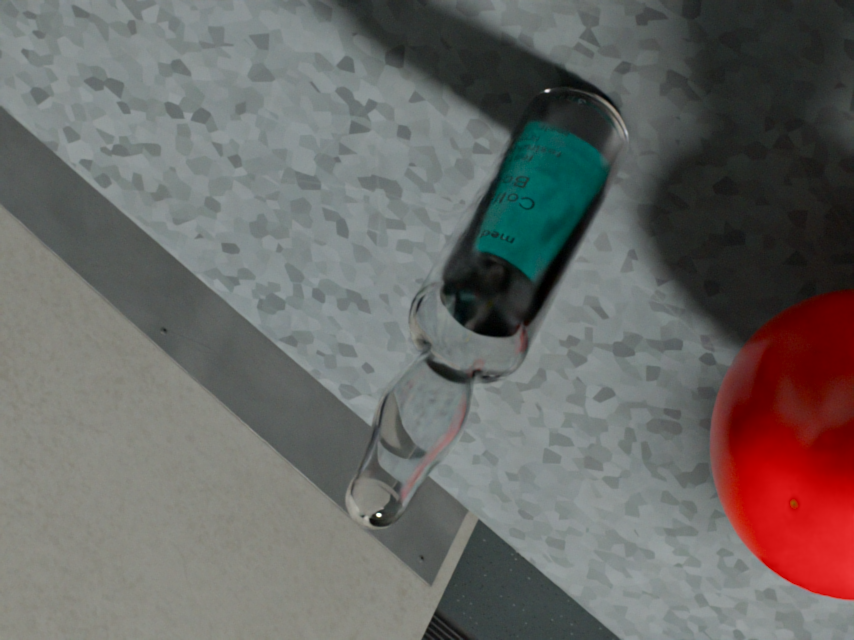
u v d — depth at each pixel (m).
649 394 0.196
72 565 1.290
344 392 0.212
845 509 0.154
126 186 0.203
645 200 0.180
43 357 1.342
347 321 0.204
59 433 1.325
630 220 0.182
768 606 0.210
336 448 1.474
